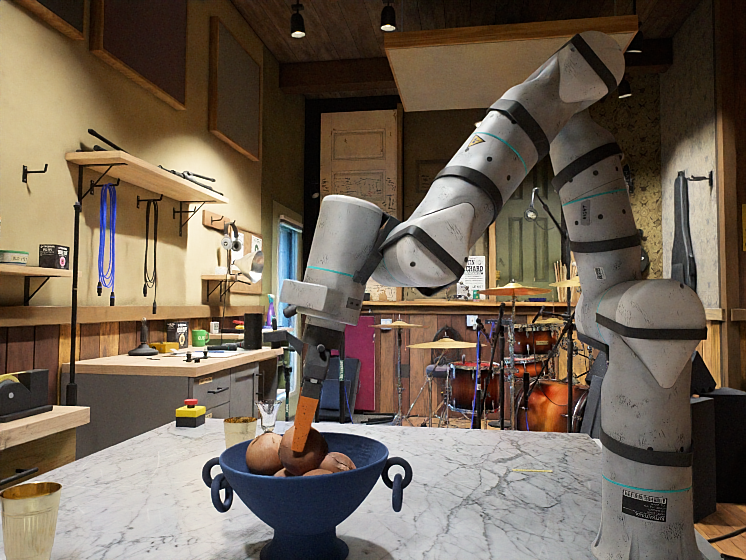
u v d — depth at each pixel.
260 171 4.726
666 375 0.817
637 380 0.832
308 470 0.851
